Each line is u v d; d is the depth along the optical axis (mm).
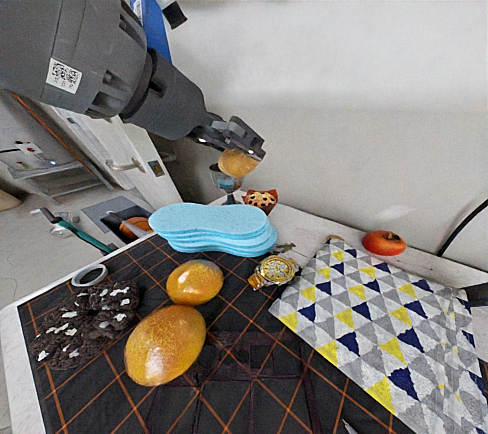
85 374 171
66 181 2141
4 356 186
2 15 65
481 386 157
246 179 553
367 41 213
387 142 273
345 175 351
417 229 344
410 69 209
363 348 177
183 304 191
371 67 226
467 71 187
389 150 279
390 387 153
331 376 168
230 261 288
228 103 392
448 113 216
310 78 272
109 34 85
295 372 171
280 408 151
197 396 158
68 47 79
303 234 346
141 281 257
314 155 360
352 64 234
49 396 158
